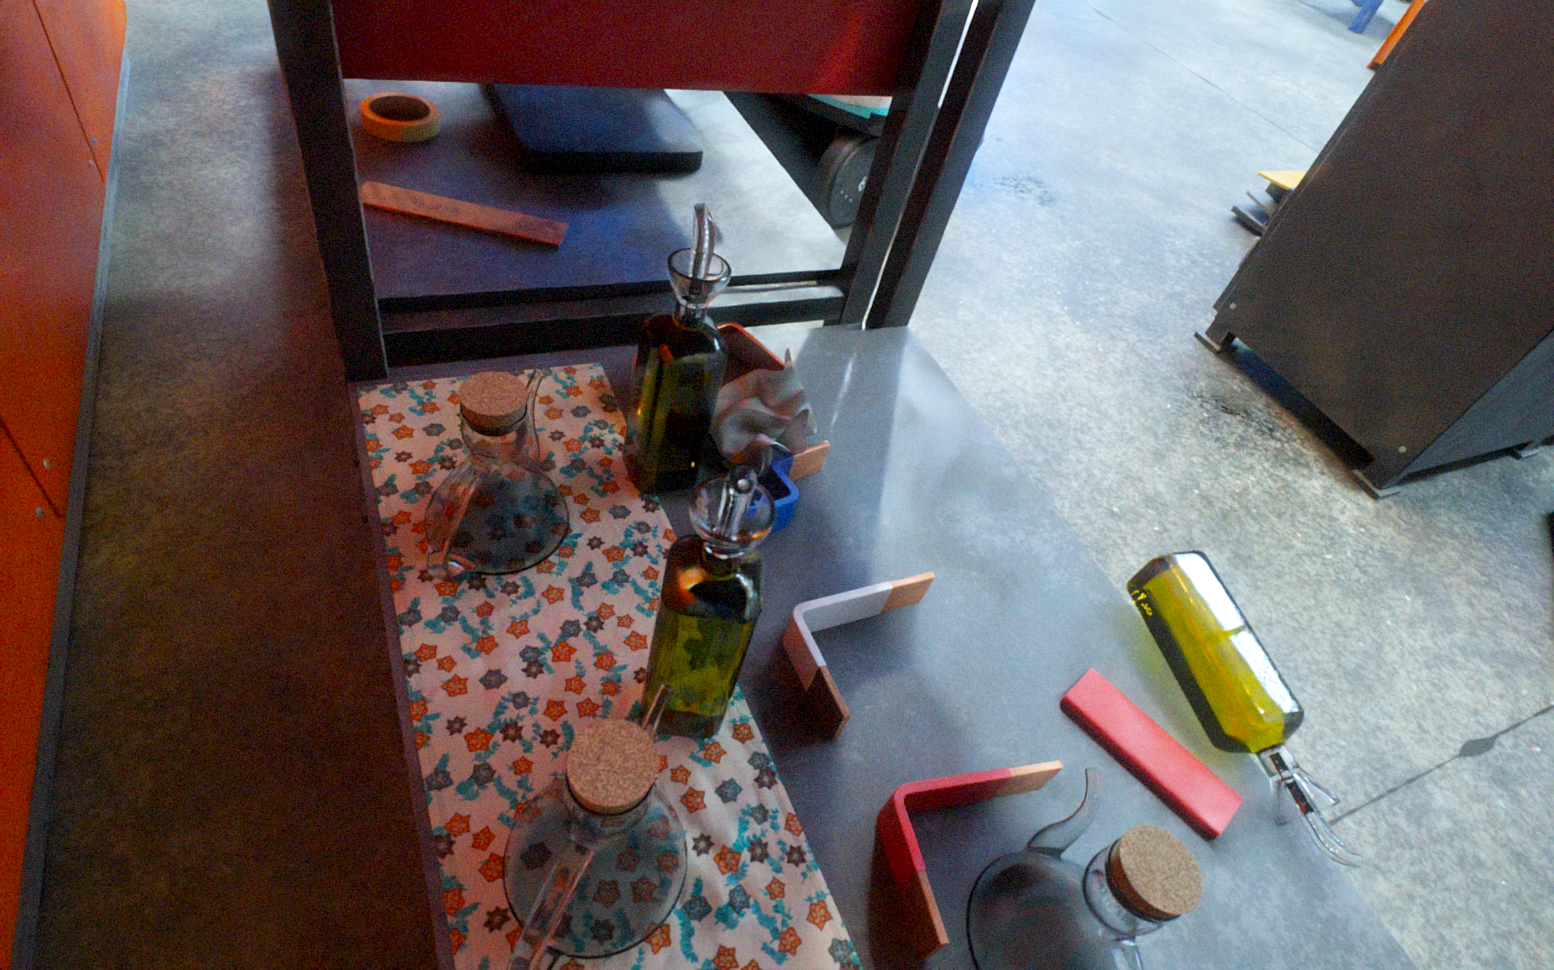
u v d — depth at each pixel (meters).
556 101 1.242
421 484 0.749
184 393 1.024
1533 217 1.140
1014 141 2.126
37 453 0.742
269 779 0.745
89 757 0.728
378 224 1.002
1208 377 1.535
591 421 0.847
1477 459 1.532
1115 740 0.700
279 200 1.329
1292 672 1.080
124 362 1.038
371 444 0.769
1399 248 1.292
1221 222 2.042
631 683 0.658
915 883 0.565
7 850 0.574
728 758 0.632
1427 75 1.223
